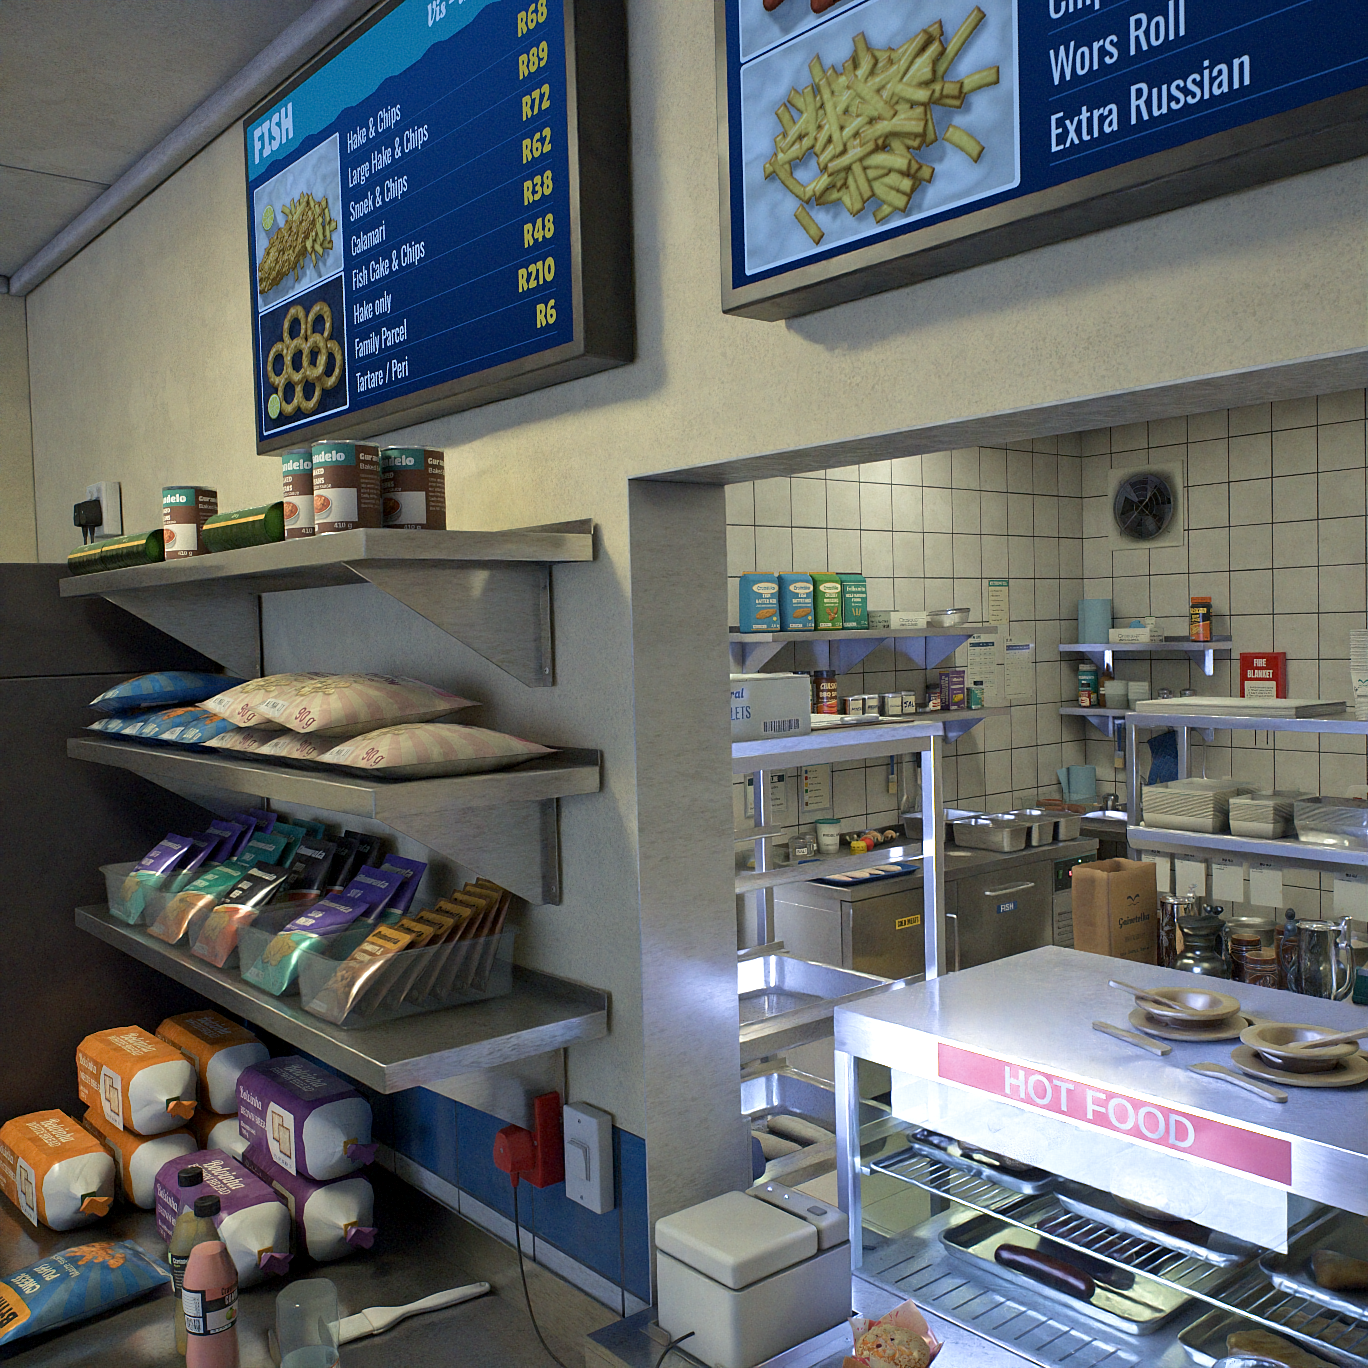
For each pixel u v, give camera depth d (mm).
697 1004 1637
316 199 1990
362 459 1537
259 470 2404
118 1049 2238
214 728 1957
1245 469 6004
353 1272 1940
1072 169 994
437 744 1537
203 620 2374
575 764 1642
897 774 5821
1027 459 6372
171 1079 2167
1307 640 5826
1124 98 958
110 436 3064
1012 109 1032
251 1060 2257
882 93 1133
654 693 1587
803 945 4841
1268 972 2994
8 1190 2201
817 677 5261
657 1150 1601
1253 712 3264
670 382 1493
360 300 1896
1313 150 887
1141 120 949
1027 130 1023
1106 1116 1385
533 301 1557
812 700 5479
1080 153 988
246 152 2186
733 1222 1506
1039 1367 1443
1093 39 975
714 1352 1444
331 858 1980
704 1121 1648
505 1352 1713
